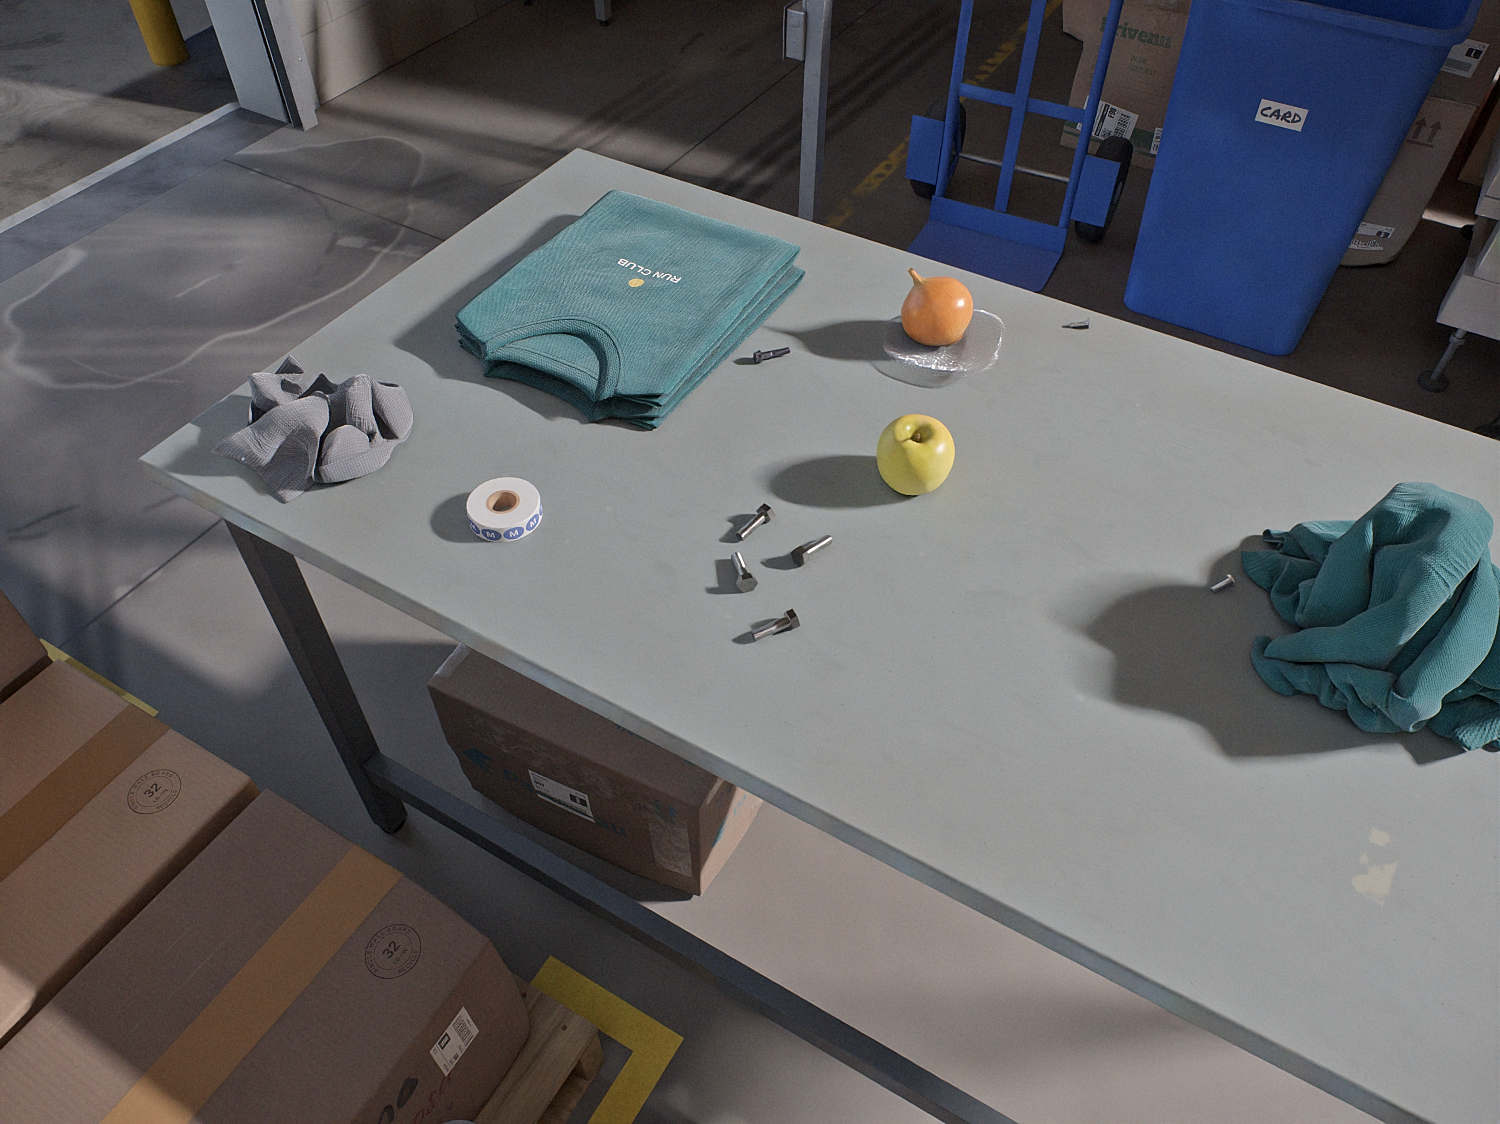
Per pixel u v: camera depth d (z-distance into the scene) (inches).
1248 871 33.46
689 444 46.01
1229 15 84.07
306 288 107.39
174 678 76.49
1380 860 33.73
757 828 69.24
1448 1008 30.75
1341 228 90.64
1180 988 31.08
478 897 66.05
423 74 138.12
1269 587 40.67
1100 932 32.16
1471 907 32.74
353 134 127.80
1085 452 45.88
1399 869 33.54
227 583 82.28
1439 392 98.19
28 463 90.72
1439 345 102.81
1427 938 32.09
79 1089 42.85
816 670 38.34
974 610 40.19
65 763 52.52
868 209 117.75
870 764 35.86
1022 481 44.69
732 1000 62.11
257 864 49.18
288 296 106.49
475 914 65.34
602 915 58.03
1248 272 97.10
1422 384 98.49
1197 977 31.29
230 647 78.32
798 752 36.14
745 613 40.01
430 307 52.25
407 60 140.72
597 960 63.57
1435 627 35.08
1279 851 33.91
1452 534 35.09
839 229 115.10
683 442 46.09
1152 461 45.54
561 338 48.86
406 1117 45.94
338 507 43.41
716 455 45.57
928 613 40.08
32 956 46.31
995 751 36.22
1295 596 39.45
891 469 42.65
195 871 48.91
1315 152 87.55
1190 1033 61.08
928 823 34.46
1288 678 37.34
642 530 42.72
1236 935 32.12
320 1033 44.36
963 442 46.22
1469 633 34.50
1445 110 97.98
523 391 48.20
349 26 131.60
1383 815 34.76
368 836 68.65
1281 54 84.05
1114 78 119.19
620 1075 59.38
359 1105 42.55
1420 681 34.34
